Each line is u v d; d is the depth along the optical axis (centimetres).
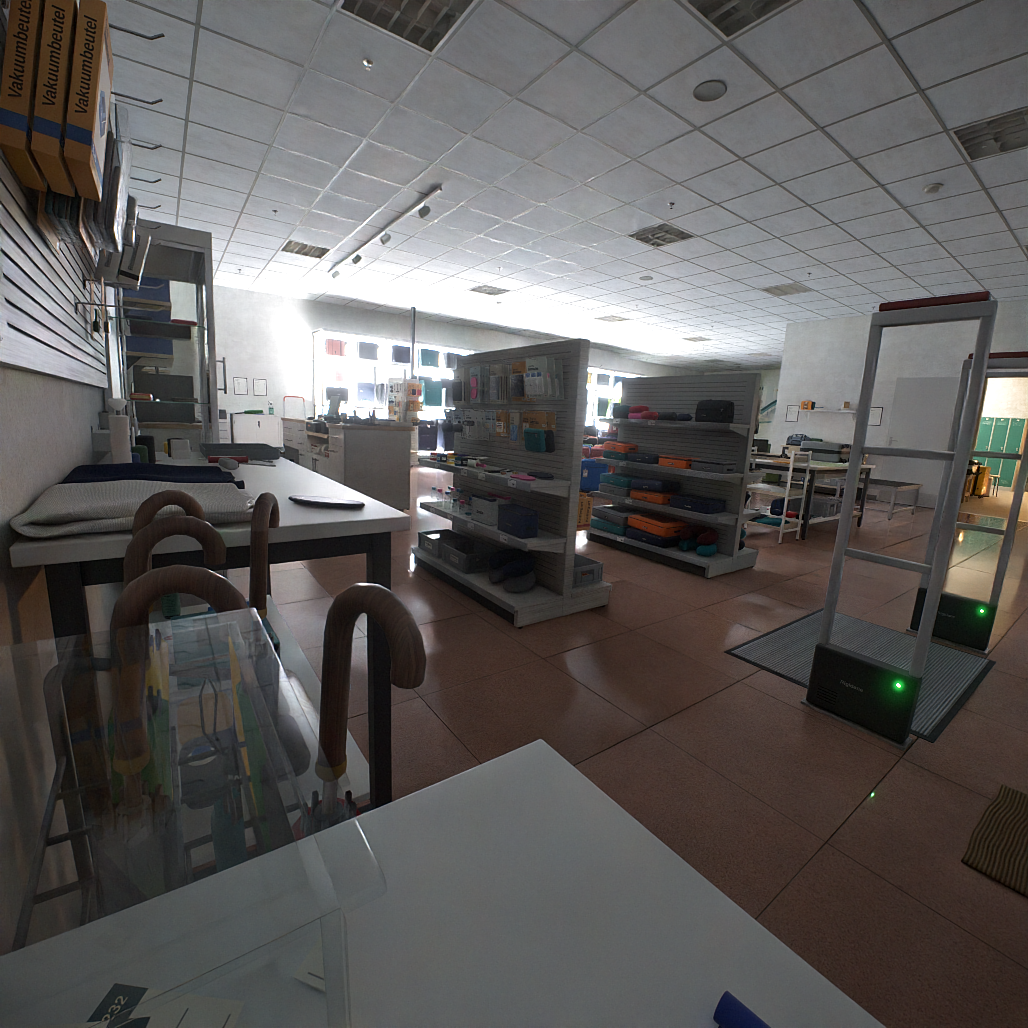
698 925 24.7
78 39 63.2
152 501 67.9
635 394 426.3
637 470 430.2
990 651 246.2
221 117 354.0
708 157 381.0
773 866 117.8
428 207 486.2
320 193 482.0
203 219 558.4
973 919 103.9
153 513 67.9
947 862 119.2
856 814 135.2
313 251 672.8
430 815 31.2
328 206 513.2
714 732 171.5
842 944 98.8
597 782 144.8
